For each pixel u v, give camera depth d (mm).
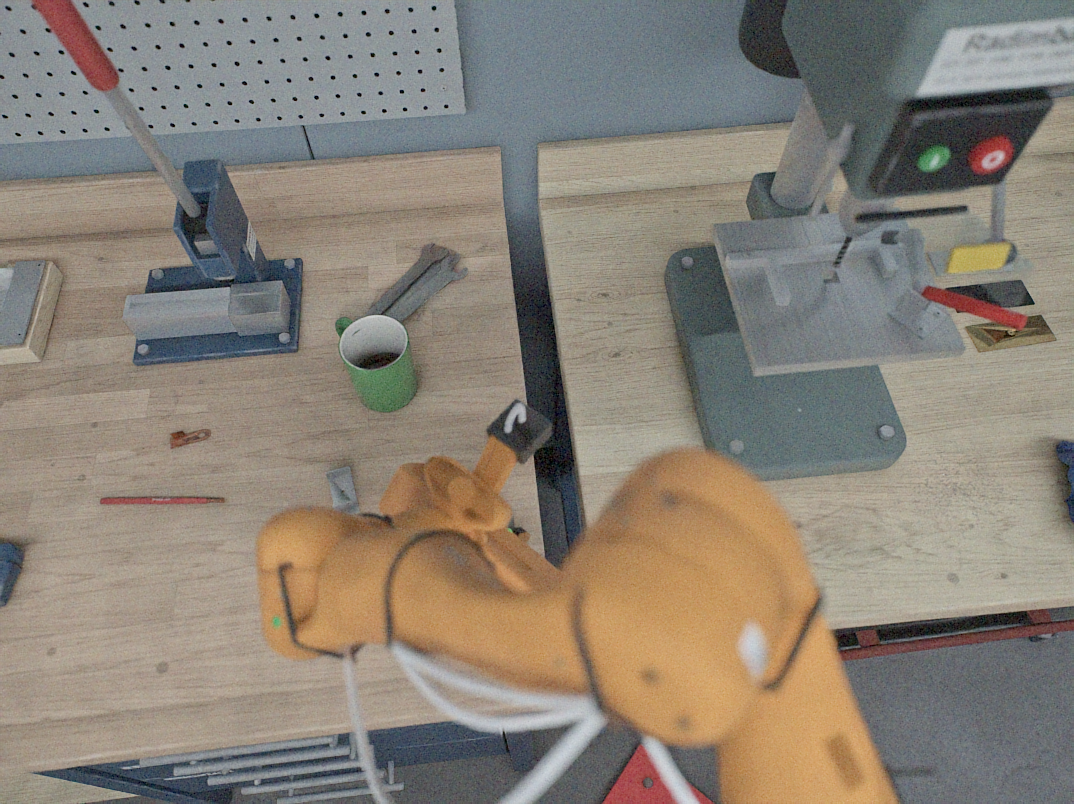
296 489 904
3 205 1051
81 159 1024
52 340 1014
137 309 967
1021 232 1094
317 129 1019
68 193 1043
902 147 561
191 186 874
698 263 1026
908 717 1620
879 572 848
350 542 490
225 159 1045
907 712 1625
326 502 895
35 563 862
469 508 681
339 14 867
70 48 633
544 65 973
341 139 1036
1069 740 1598
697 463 340
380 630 449
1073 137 1146
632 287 1052
